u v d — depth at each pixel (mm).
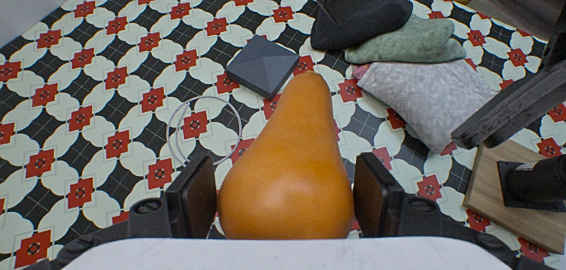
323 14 486
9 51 471
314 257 50
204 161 114
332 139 133
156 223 73
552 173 329
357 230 386
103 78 458
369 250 53
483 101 388
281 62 445
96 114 432
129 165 404
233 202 109
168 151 415
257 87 435
